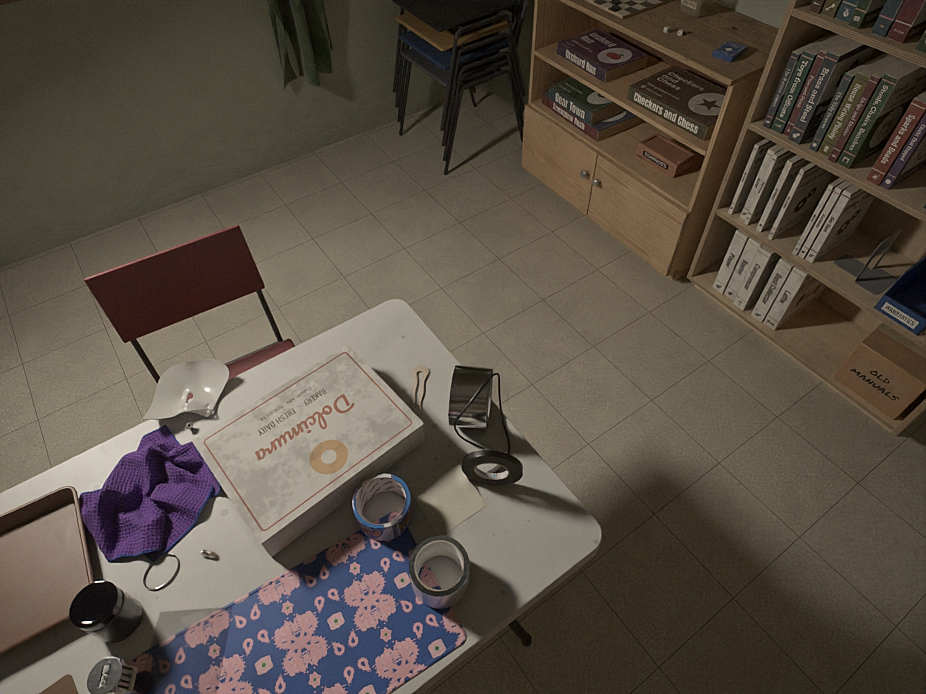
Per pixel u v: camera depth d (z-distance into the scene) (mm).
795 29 1723
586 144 2517
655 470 1990
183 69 2591
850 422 2096
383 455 1149
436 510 1144
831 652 1640
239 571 1078
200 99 2709
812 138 1852
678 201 2250
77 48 2329
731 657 1635
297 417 1195
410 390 1322
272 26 2673
